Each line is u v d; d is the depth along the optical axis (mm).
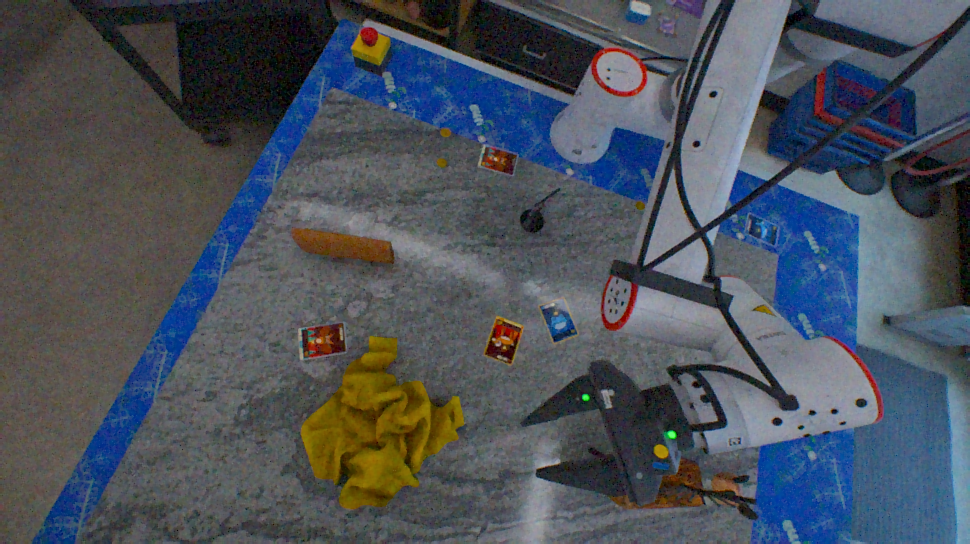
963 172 2005
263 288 751
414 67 939
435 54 957
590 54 1753
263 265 762
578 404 396
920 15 372
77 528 613
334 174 834
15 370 1400
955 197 2266
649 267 377
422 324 773
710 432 339
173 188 1657
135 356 1466
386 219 823
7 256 1498
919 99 1932
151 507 633
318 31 1310
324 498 670
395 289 785
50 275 1501
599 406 399
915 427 1821
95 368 1437
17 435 1349
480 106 934
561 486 727
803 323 893
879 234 2112
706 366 349
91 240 1556
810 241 959
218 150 1731
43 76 1713
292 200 806
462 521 689
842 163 2035
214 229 1634
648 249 408
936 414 1850
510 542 690
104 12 1093
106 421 658
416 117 901
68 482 628
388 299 778
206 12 1163
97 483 633
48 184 1592
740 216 950
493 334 787
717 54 372
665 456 302
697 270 395
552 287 832
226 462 664
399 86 918
